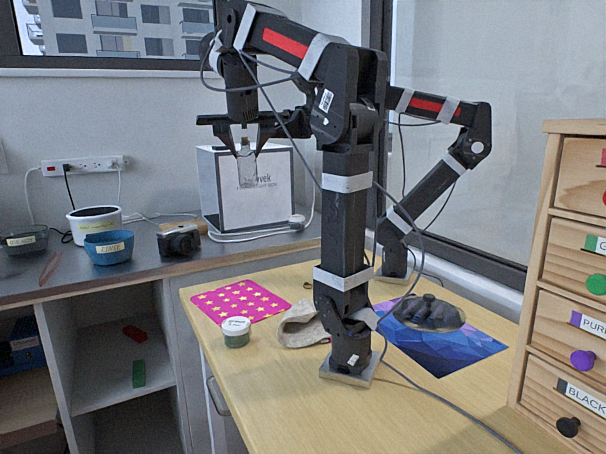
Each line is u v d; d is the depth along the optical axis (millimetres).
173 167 1417
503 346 659
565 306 437
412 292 864
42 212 1259
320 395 557
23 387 1064
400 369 609
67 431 956
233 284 919
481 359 626
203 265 983
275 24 535
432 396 549
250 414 524
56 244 1115
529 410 499
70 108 1227
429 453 457
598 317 407
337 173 513
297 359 640
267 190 1202
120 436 1324
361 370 578
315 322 726
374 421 507
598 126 376
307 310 721
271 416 520
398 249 883
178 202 1456
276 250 1071
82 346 1248
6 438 894
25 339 1104
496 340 676
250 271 1085
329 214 538
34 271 922
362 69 495
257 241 1104
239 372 610
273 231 1193
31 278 882
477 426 494
